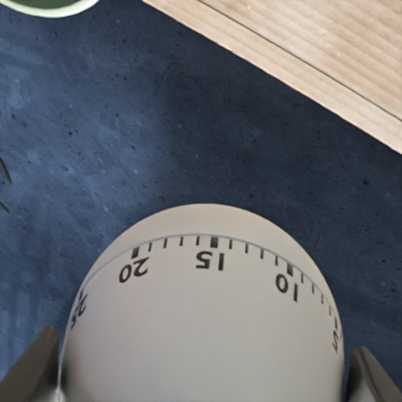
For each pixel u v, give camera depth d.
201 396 0.117
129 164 1.881
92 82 1.745
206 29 0.477
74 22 1.643
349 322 1.898
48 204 2.167
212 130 1.673
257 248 0.137
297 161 1.617
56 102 1.851
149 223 0.146
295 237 1.780
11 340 2.944
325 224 1.705
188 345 0.121
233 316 0.125
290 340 0.127
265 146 1.631
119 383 0.122
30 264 2.454
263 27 0.456
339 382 0.137
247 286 0.130
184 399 0.117
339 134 1.515
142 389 0.119
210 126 1.667
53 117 1.895
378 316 1.830
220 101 1.605
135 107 1.736
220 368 0.119
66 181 2.051
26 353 0.128
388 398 0.123
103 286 0.137
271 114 1.563
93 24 1.622
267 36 0.459
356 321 1.882
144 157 1.838
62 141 1.943
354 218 1.650
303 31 0.444
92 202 2.060
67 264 2.342
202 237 0.137
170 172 1.831
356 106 0.462
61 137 1.934
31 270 2.479
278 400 0.121
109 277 0.138
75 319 0.140
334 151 1.550
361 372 0.133
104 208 2.053
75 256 2.279
